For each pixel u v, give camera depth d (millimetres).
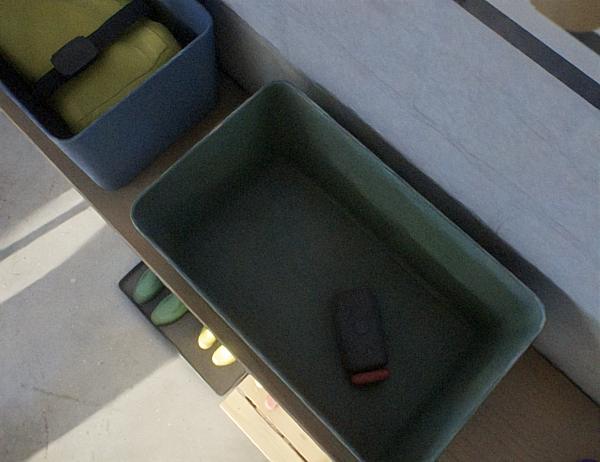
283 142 526
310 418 475
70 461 2103
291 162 546
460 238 409
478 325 489
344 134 432
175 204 459
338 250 519
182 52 452
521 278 426
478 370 424
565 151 292
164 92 473
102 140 454
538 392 483
